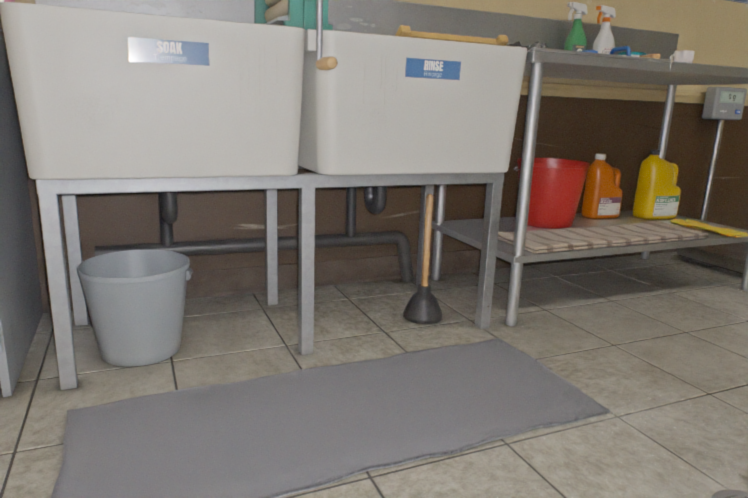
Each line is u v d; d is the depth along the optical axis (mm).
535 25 2308
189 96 1290
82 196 1812
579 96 2489
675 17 2607
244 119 1353
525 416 1312
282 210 2087
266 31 1315
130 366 1499
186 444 1164
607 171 2445
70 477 1045
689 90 2755
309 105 1504
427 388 1432
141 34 1217
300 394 1379
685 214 2960
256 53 1321
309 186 1492
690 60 2193
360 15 2013
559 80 2436
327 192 2140
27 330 1573
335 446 1176
